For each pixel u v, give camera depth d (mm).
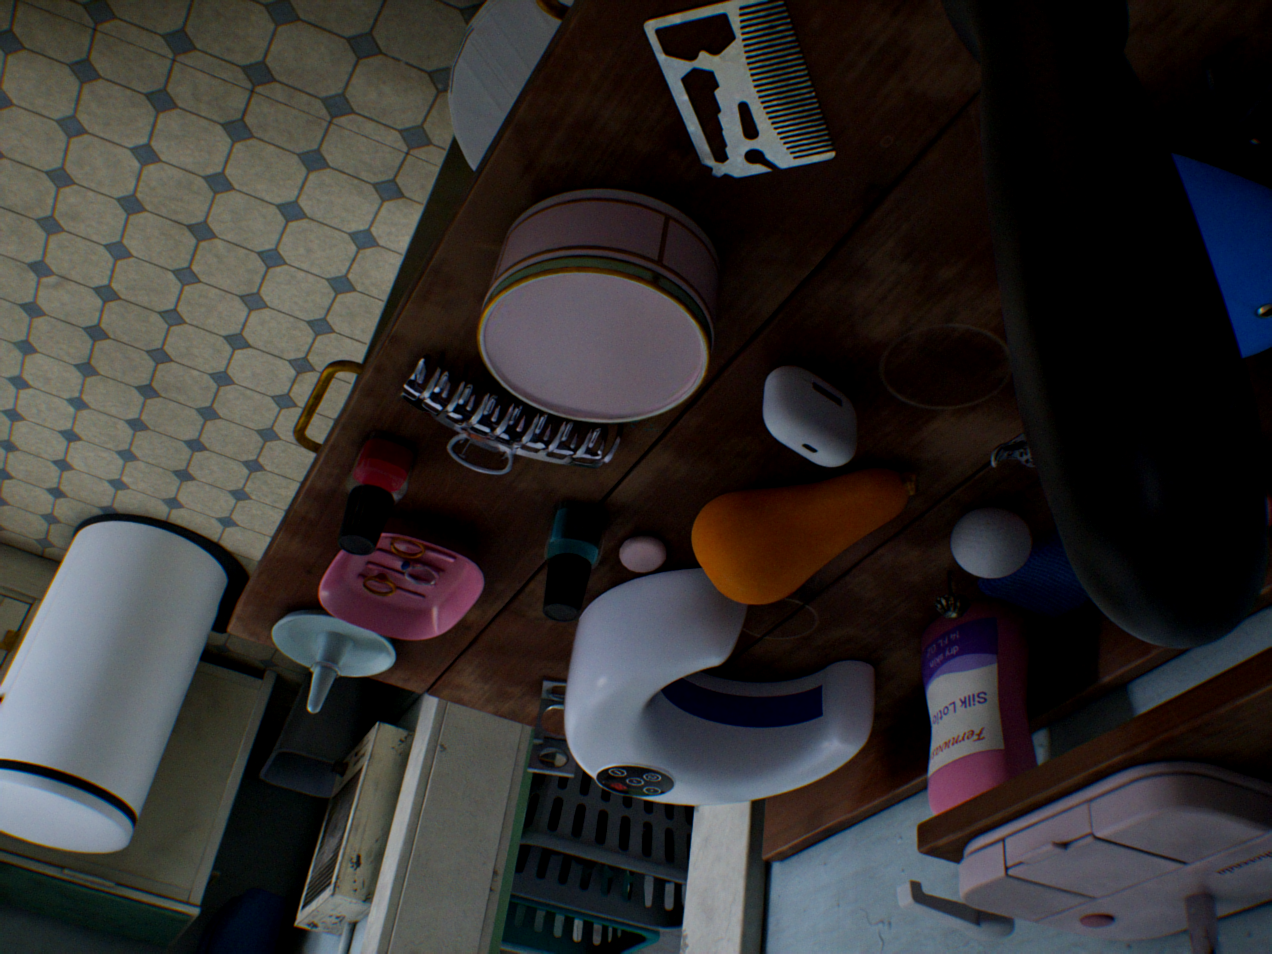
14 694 2019
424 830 2047
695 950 1004
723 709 852
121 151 1592
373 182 1598
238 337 1859
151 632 2152
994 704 713
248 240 1700
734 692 861
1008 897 571
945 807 700
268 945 2499
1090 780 526
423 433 691
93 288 1804
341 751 2474
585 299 521
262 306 1801
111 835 2006
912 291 573
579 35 484
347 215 1647
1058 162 132
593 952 2940
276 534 801
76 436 2099
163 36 1443
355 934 2136
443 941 1946
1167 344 111
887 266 562
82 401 2020
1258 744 488
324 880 2132
